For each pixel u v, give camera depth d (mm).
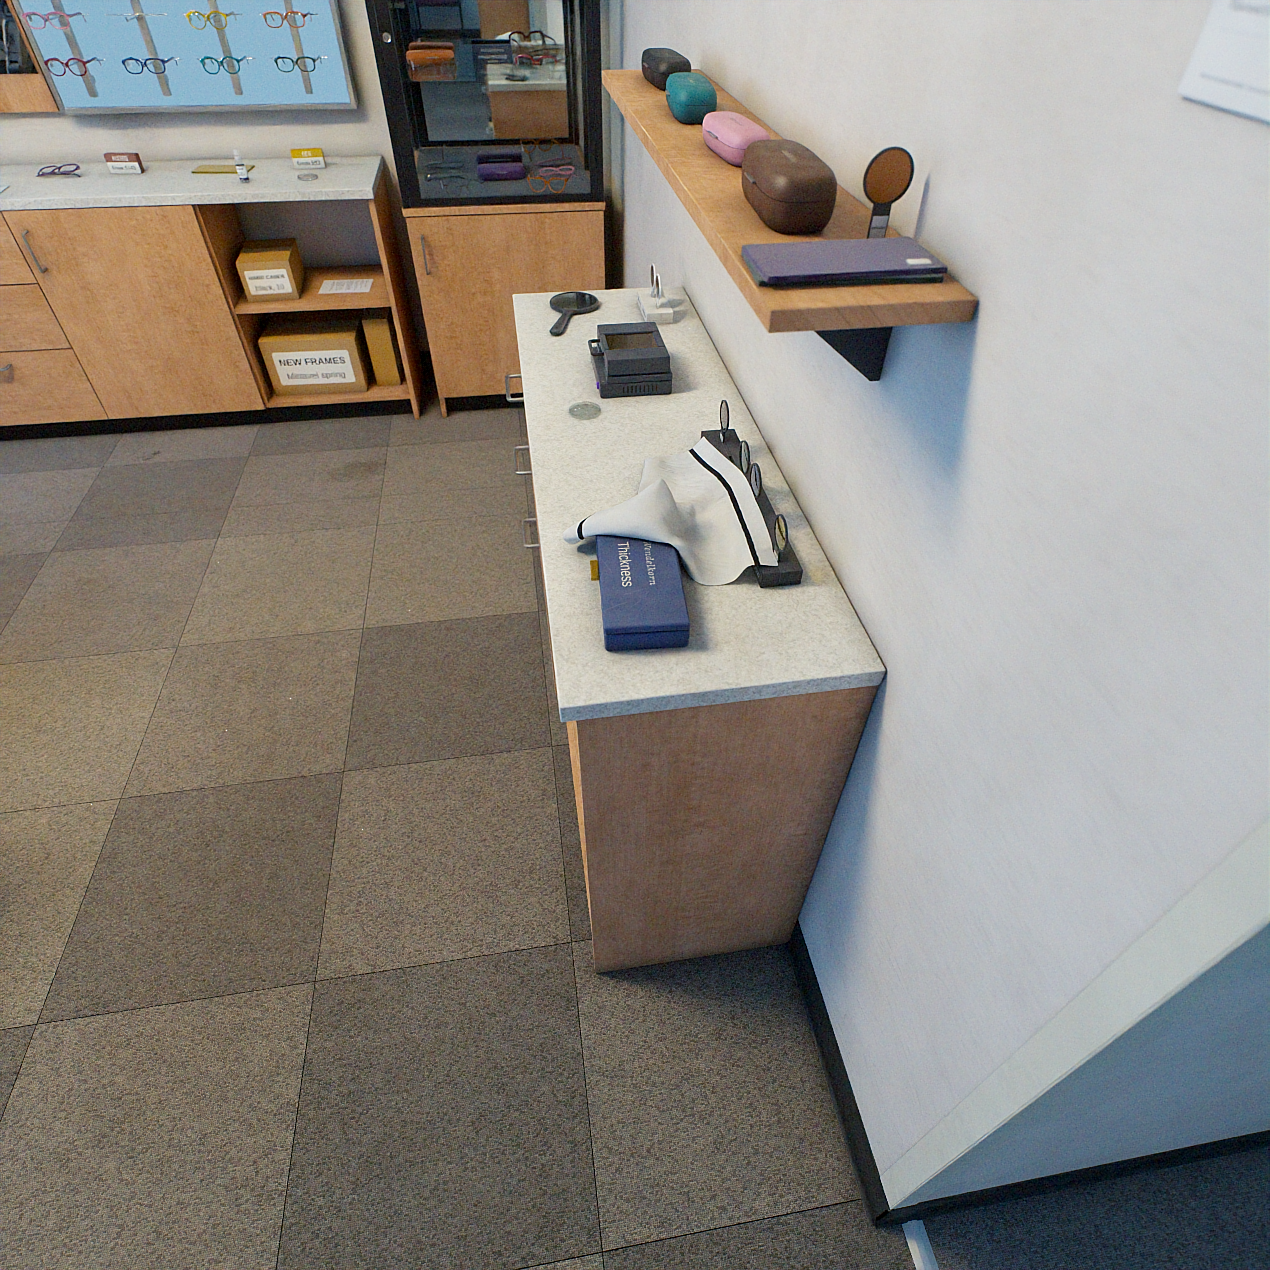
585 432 1384
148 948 1531
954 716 827
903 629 923
